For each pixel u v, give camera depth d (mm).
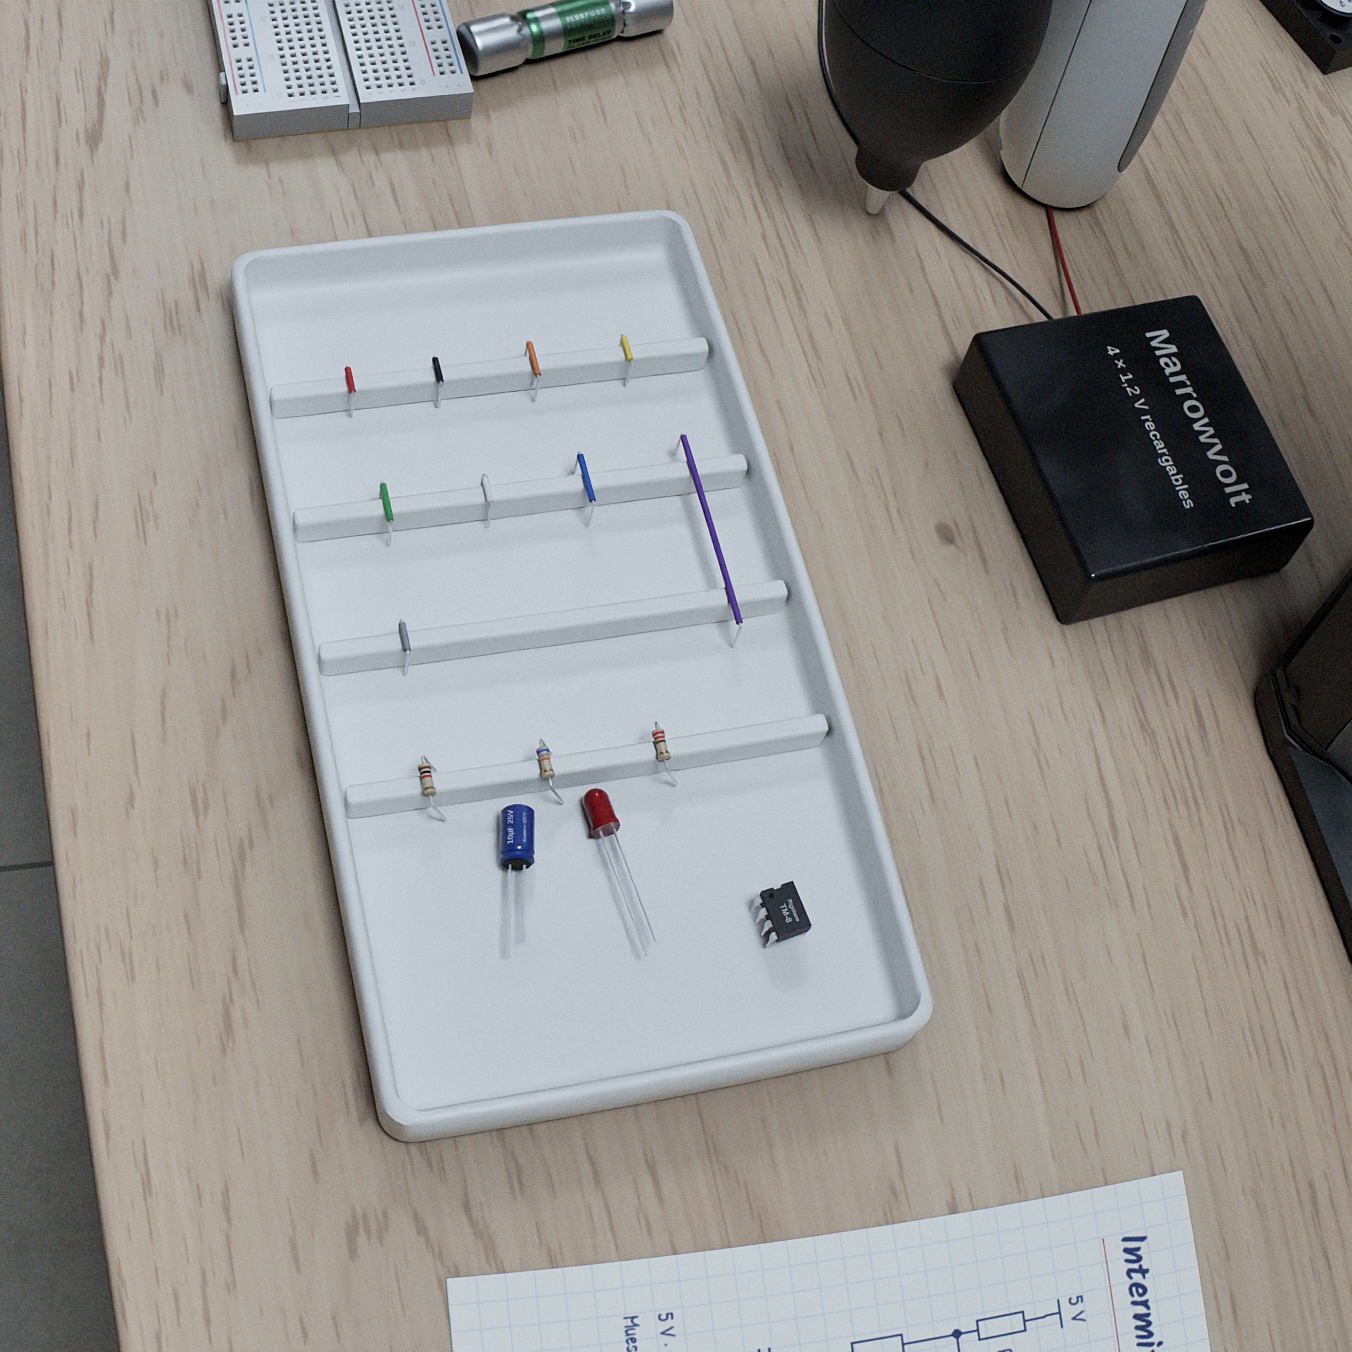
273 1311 334
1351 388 447
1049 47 435
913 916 375
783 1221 342
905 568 418
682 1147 350
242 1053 360
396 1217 344
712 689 399
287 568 400
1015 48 398
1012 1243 338
